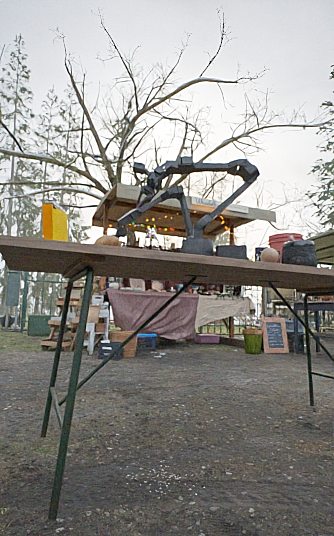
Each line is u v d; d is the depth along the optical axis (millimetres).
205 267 1207
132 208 5338
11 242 888
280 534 879
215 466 1254
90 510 961
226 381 2786
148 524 905
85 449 1373
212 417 1832
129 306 4609
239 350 5056
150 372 3087
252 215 4987
